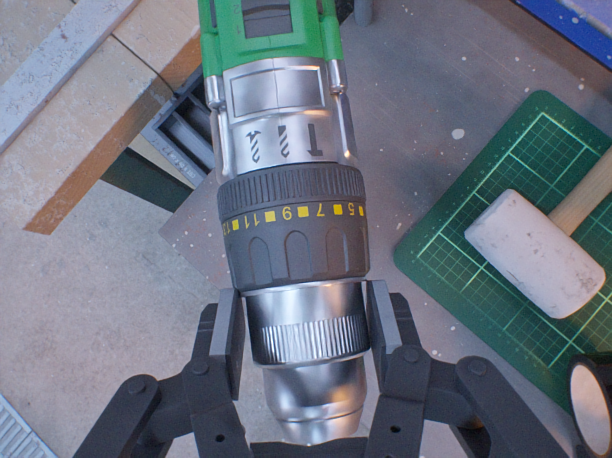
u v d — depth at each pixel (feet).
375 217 1.595
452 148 1.590
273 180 0.566
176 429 0.507
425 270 1.545
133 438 0.450
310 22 0.587
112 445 0.437
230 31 0.586
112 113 1.393
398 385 0.475
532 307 1.493
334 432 0.576
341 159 0.604
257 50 0.580
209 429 0.426
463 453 1.477
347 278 0.582
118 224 4.331
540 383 1.464
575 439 1.442
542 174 1.536
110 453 0.430
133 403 0.475
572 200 1.407
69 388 4.209
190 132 3.568
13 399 4.260
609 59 0.925
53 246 4.384
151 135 3.604
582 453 1.424
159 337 4.164
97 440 0.442
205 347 0.557
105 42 1.423
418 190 1.588
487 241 1.379
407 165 1.602
